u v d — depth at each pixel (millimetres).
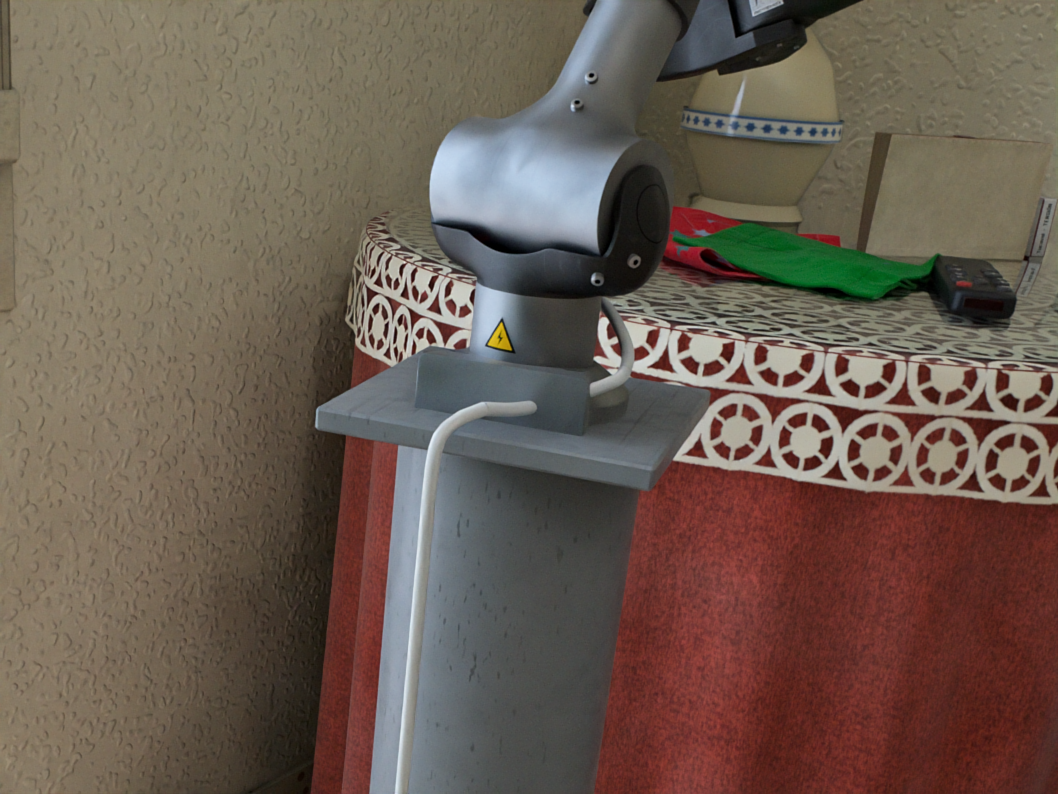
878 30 1601
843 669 986
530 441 663
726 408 941
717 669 1000
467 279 1044
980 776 1015
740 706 998
